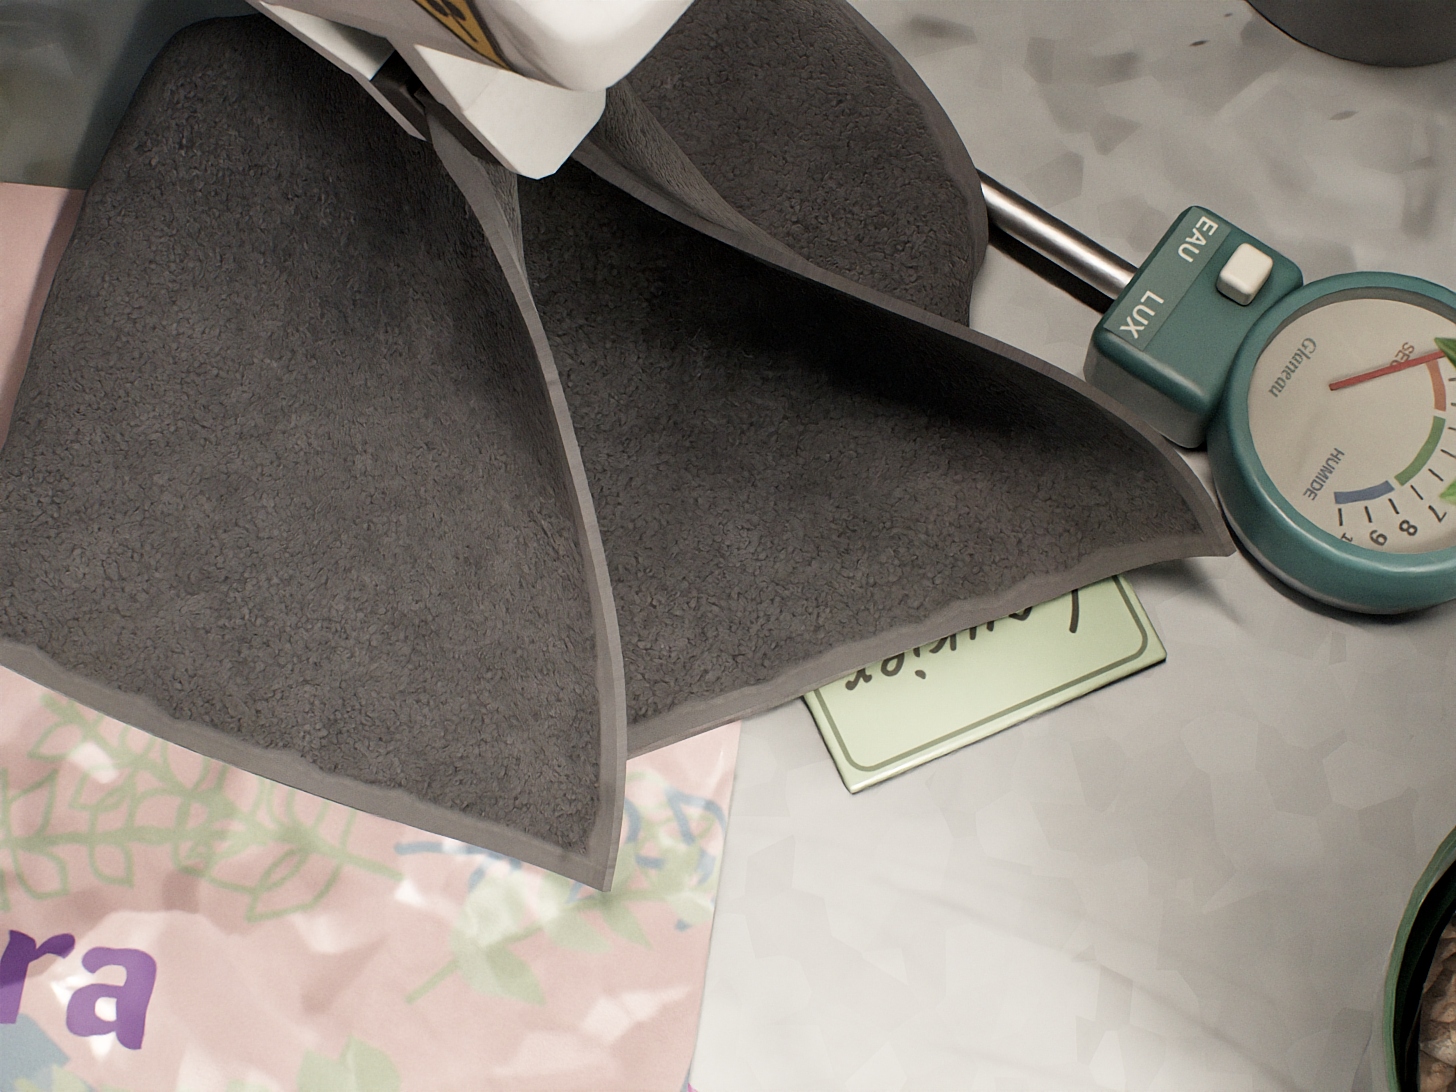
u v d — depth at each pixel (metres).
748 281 0.459
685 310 0.463
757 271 0.457
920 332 0.444
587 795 0.417
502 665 0.428
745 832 0.439
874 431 0.452
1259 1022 0.425
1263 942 0.431
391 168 0.420
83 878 0.433
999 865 0.436
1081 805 0.440
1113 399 0.418
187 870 0.433
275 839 0.435
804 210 0.470
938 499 0.447
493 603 0.428
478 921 0.430
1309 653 0.451
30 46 0.501
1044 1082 0.422
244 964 0.427
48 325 0.463
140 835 0.436
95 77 0.498
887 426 0.452
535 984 0.426
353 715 0.439
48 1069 0.420
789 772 0.443
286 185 0.450
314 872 0.433
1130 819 0.439
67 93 0.496
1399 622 0.453
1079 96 0.495
